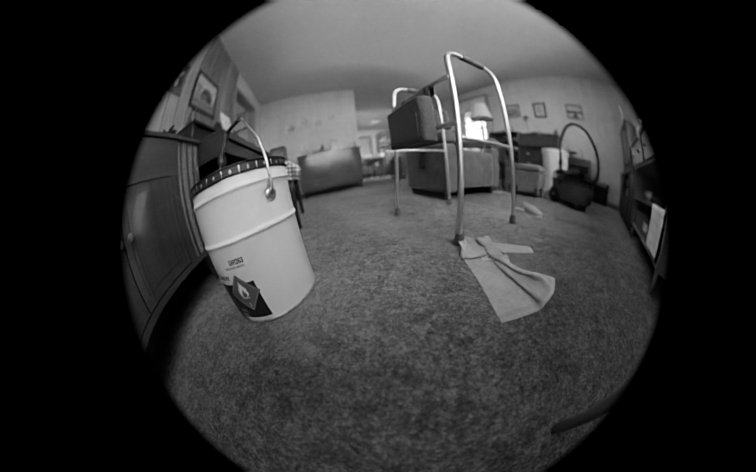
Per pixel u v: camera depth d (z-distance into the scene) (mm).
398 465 85
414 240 757
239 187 252
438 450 105
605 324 155
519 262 500
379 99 3661
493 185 1583
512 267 454
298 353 285
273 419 128
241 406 120
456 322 341
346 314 398
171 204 213
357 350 301
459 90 3023
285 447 80
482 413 148
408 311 393
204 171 496
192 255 348
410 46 1375
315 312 405
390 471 74
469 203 1298
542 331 250
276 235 359
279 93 1959
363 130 7133
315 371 249
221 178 216
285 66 1217
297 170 956
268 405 152
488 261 533
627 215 467
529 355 215
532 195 1585
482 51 1214
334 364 269
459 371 234
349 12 486
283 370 238
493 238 690
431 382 225
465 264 543
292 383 215
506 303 355
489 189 1679
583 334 183
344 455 98
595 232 580
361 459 94
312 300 450
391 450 113
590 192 809
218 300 419
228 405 102
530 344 236
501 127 2806
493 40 831
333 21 593
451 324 339
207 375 136
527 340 247
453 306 387
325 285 515
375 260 633
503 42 787
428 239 751
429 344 301
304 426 136
